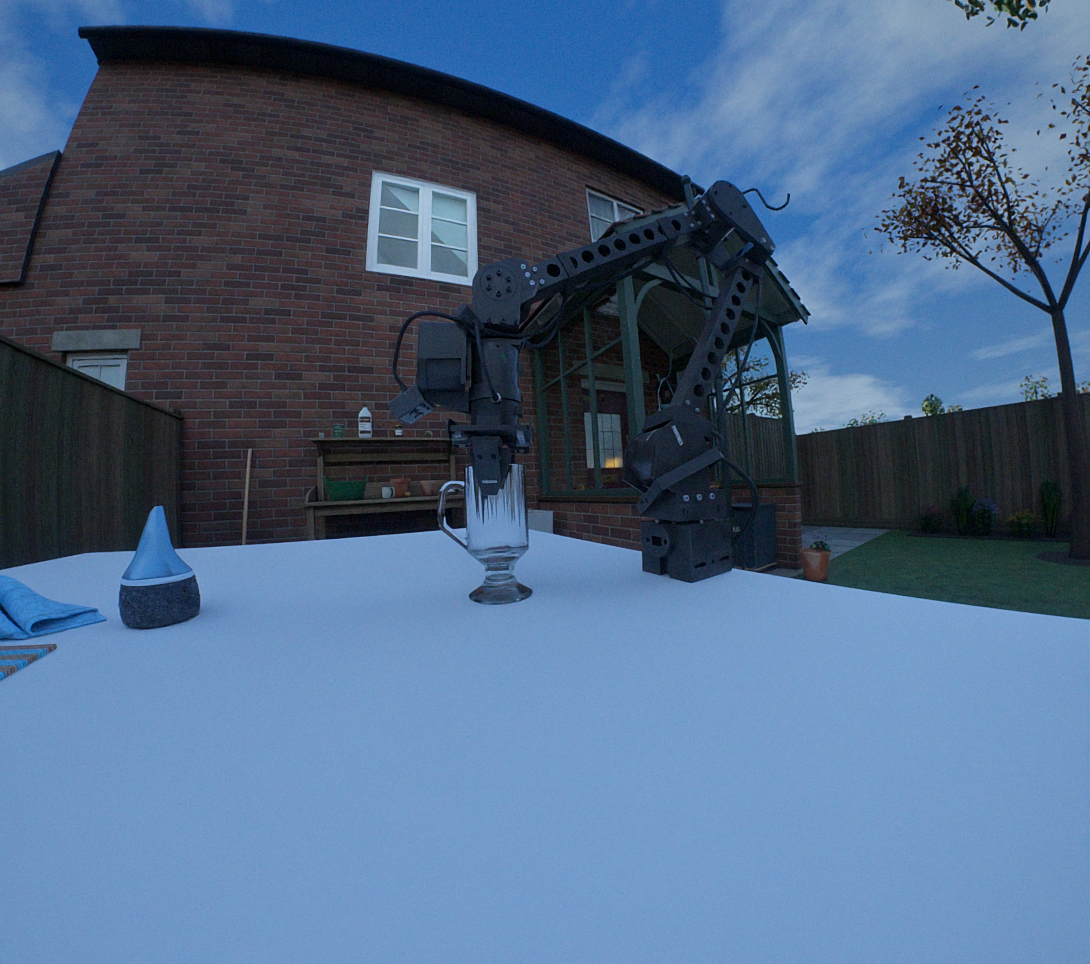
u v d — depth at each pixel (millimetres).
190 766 115
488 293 361
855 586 2185
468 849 94
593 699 179
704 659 209
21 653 166
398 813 108
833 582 2351
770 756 119
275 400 2422
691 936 61
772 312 2980
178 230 2107
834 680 160
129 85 1819
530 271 378
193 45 1918
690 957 56
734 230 2482
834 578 2438
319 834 95
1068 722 72
